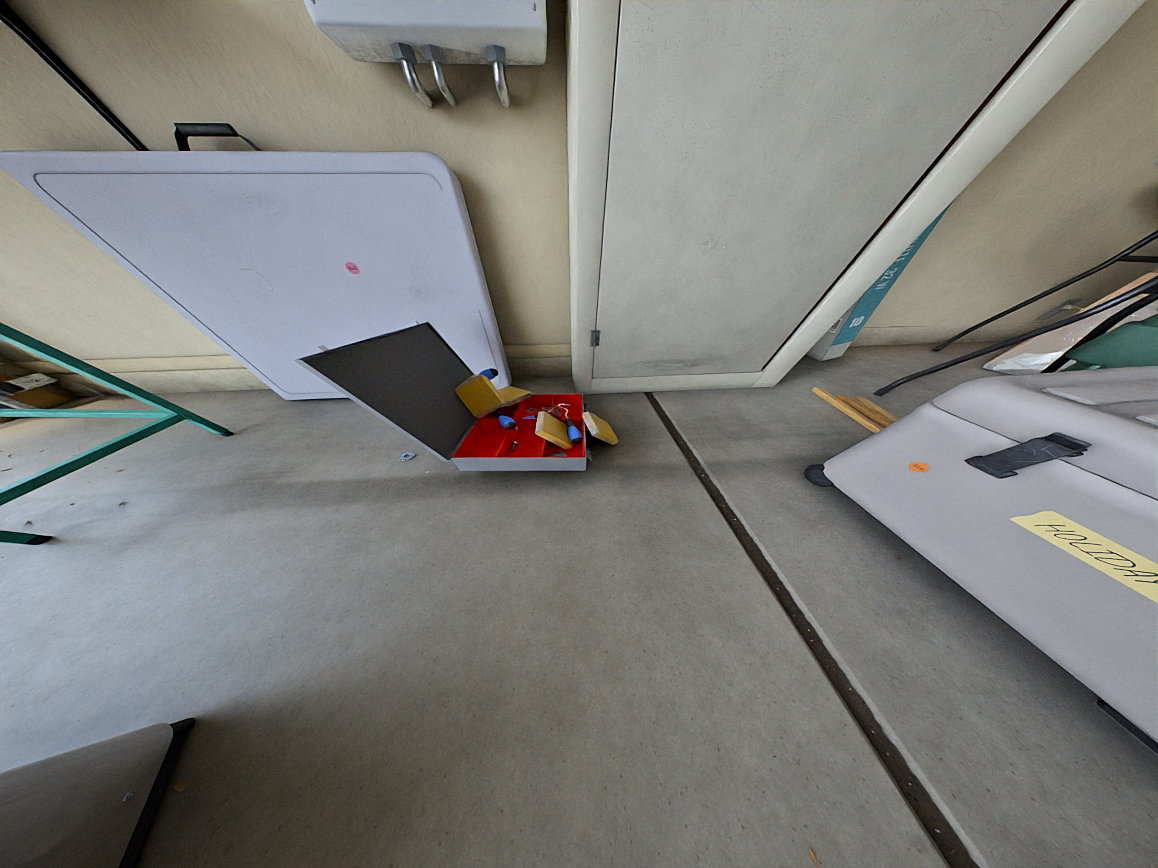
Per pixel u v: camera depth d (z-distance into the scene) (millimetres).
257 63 446
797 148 457
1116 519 281
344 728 323
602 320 721
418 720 328
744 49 368
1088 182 836
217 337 755
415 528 543
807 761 300
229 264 622
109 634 402
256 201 541
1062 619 324
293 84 466
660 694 344
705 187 493
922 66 391
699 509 573
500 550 503
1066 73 406
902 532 467
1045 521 323
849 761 299
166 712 335
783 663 368
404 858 255
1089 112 703
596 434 656
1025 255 1024
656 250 580
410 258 638
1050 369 885
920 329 1310
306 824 271
